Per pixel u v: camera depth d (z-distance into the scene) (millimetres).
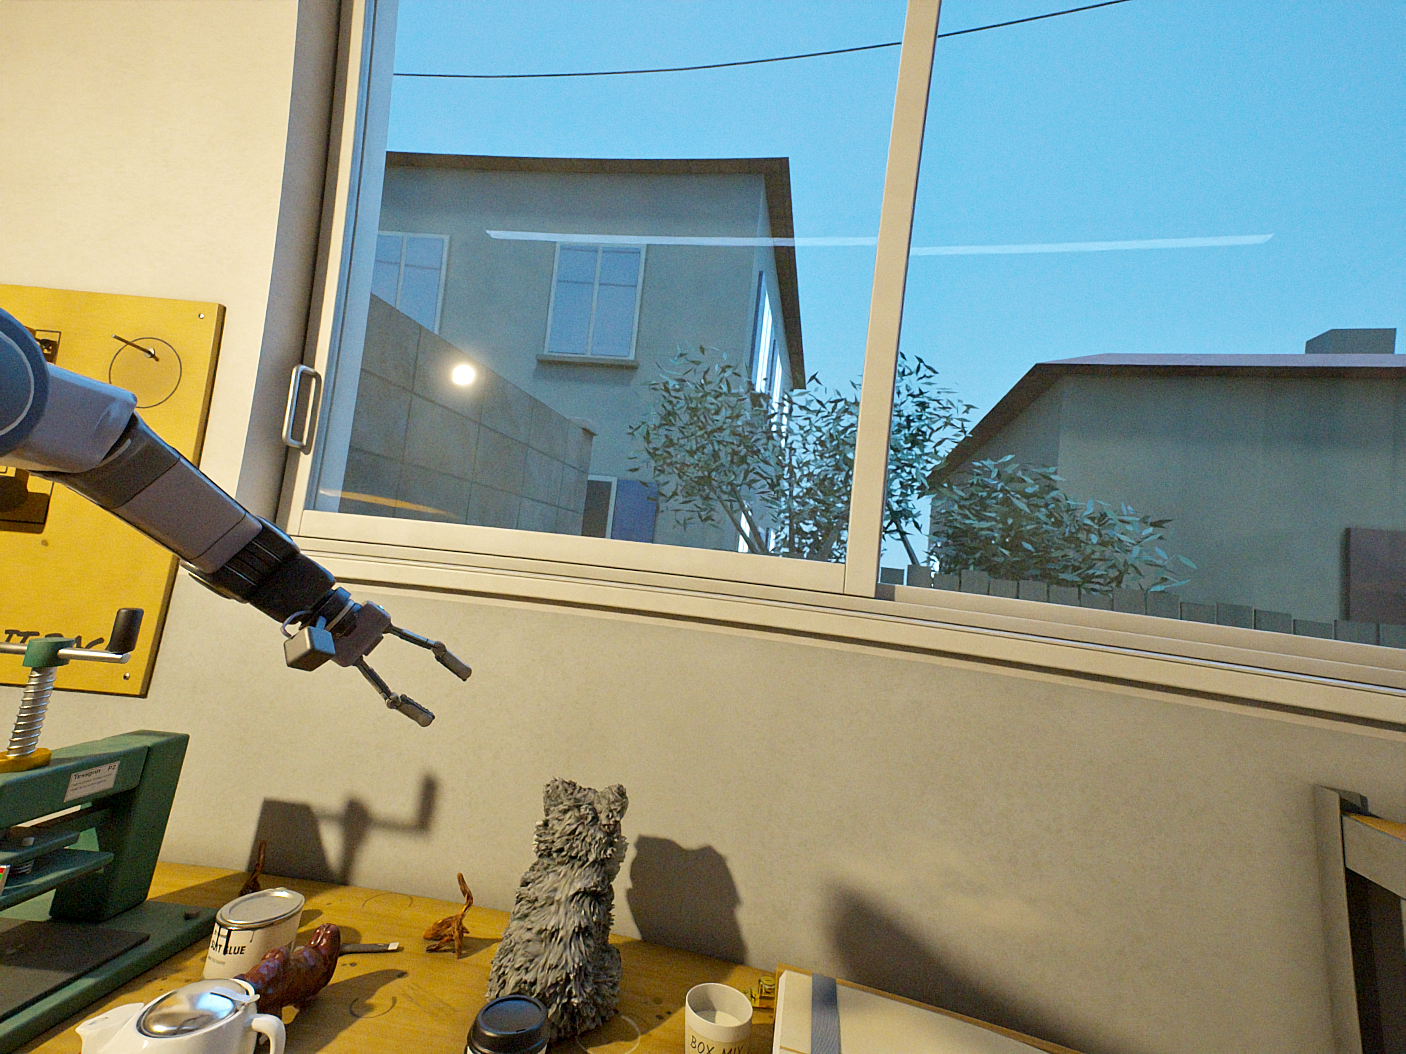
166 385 1258
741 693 1033
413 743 1118
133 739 984
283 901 933
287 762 1152
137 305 1285
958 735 975
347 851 1117
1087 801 942
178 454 517
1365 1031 875
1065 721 955
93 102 1358
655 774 1044
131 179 1329
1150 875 923
